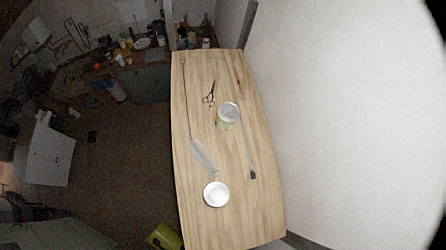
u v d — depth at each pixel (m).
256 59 0.614
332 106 0.254
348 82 0.195
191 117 0.573
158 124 1.921
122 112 1.947
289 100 0.429
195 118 0.572
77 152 1.652
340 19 0.155
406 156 0.067
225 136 0.554
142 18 1.162
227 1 0.810
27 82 0.834
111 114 1.923
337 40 0.189
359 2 0.086
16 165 0.600
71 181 1.474
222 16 1.017
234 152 0.534
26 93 0.840
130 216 1.449
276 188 0.492
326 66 0.247
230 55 0.719
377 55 0.105
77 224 1.112
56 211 1.020
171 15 0.498
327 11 0.178
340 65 0.204
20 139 0.730
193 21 1.352
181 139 0.538
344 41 0.171
